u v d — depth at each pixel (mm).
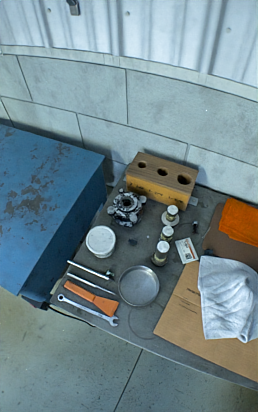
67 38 574
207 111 585
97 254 661
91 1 468
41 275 679
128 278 644
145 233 726
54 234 667
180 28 446
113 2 448
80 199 765
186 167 735
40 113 891
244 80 479
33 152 846
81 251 699
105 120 778
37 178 778
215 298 593
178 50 490
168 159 799
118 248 702
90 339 1273
